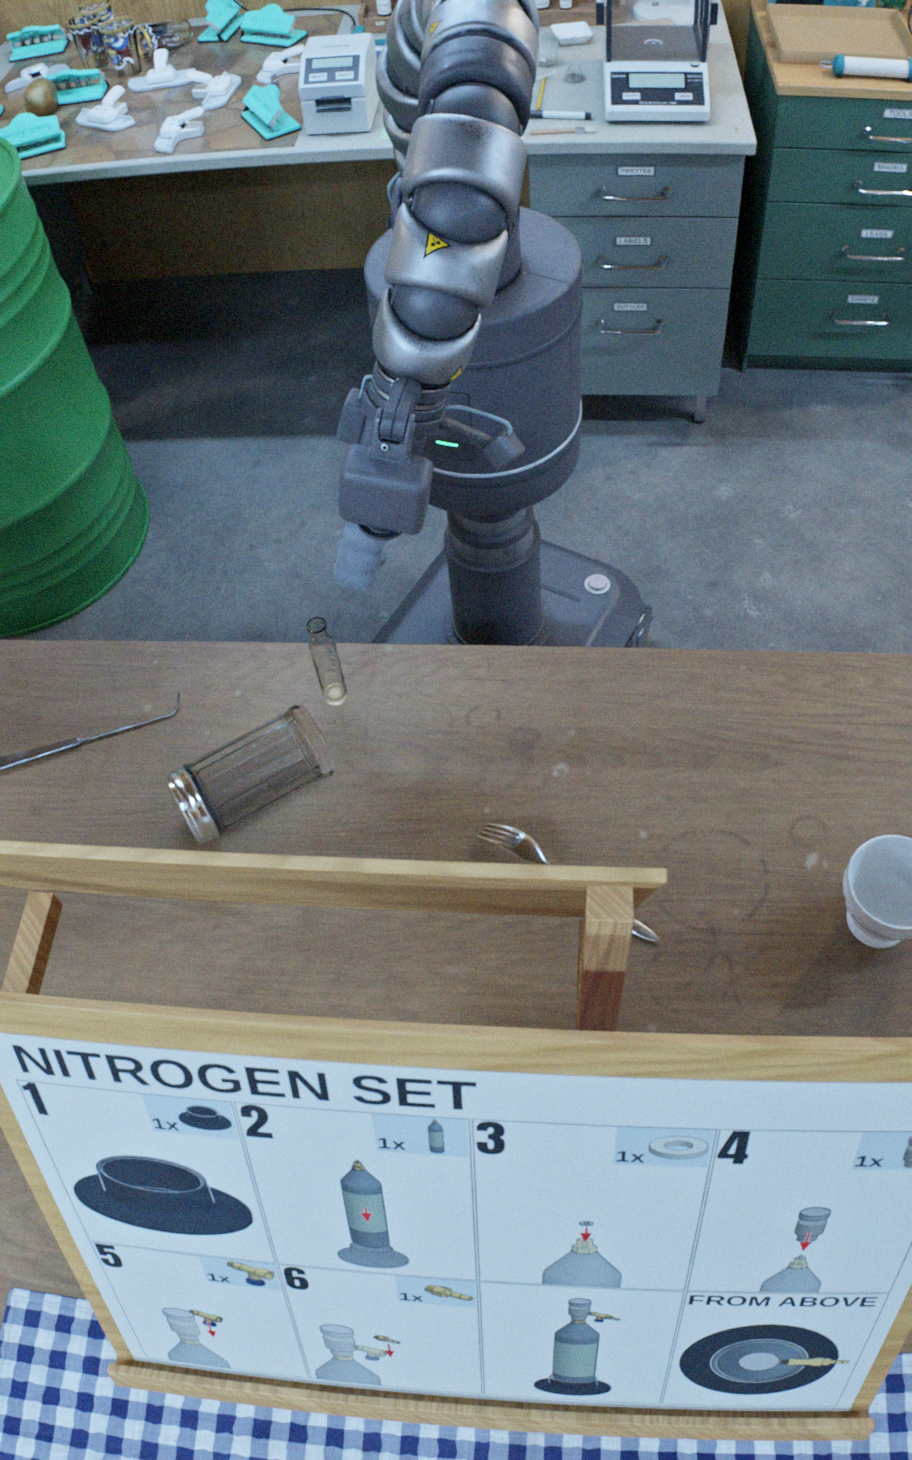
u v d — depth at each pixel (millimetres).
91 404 2237
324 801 1078
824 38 2198
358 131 2070
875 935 915
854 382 2672
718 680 1121
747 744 1075
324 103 2026
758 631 2254
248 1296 553
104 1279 564
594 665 1144
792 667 1123
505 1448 738
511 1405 590
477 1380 581
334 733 1123
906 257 2372
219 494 2614
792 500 2456
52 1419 776
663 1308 518
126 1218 524
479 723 1115
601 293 2297
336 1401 589
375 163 2832
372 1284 531
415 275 802
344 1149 468
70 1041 449
